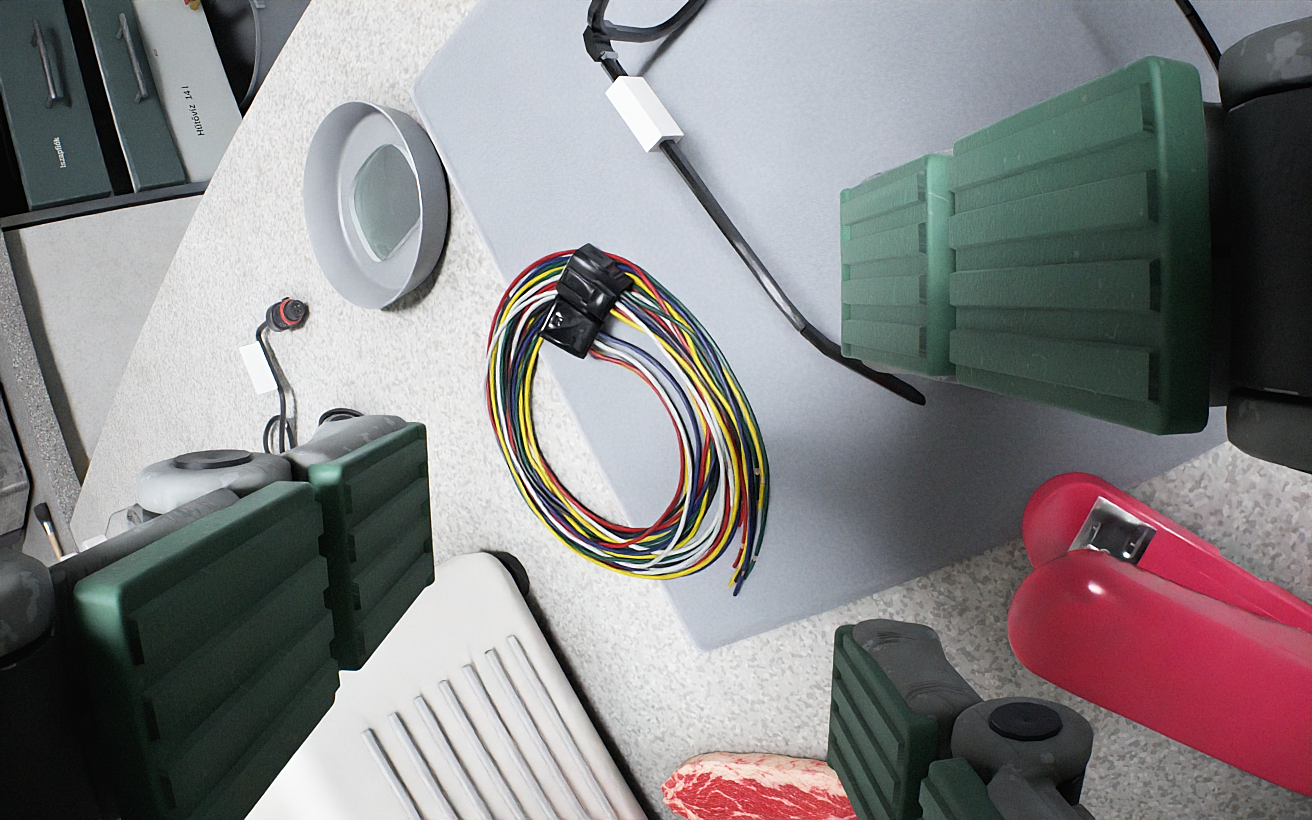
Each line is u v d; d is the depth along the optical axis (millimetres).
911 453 257
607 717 374
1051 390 52
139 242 1196
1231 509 202
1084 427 223
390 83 357
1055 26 200
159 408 603
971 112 221
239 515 56
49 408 964
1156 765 229
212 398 535
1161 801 229
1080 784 69
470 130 331
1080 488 220
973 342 63
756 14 250
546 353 336
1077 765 68
